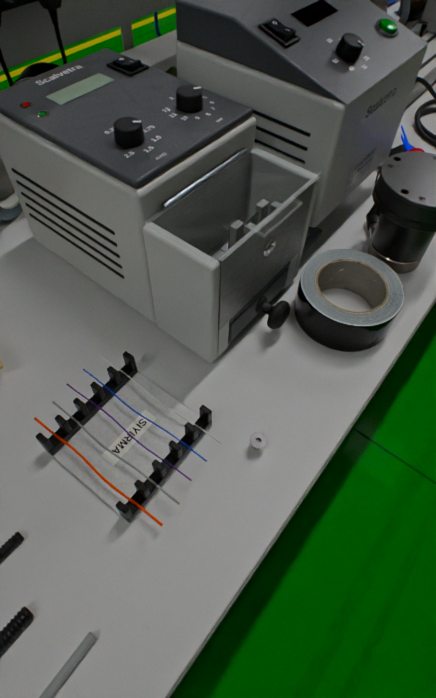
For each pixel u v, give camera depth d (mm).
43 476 400
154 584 352
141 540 372
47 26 757
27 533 371
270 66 444
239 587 354
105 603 343
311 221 534
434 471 1299
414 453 1330
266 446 425
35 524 376
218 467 411
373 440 1351
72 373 465
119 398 433
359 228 620
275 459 418
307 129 458
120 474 400
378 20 503
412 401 1436
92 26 822
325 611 1079
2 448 414
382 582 1121
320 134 452
